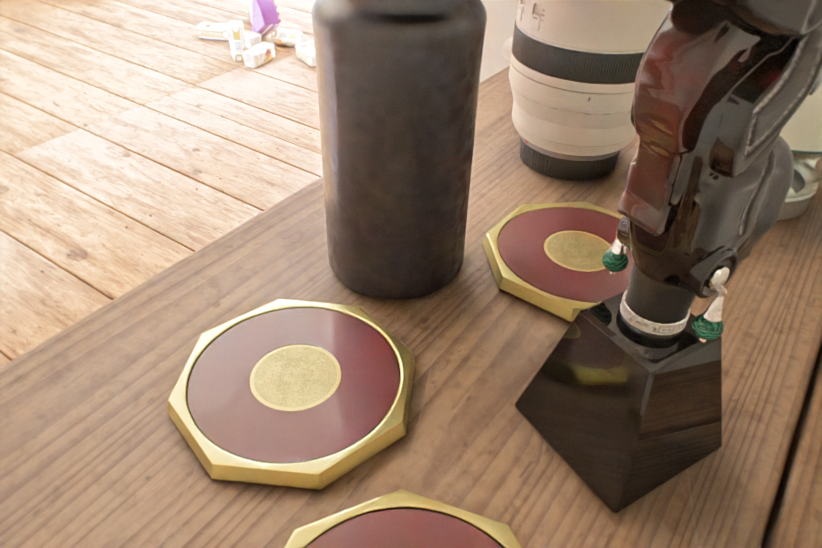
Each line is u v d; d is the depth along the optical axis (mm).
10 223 1218
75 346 301
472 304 332
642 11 355
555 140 410
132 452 256
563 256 353
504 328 319
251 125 1571
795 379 297
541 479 252
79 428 264
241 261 355
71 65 1837
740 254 212
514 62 409
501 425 272
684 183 182
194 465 252
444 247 319
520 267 344
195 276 344
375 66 255
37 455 254
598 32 360
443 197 299
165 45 1984
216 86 1750
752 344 315
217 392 271
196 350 288
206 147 1476
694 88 159
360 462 252
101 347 301
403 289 324
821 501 248
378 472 252
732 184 181
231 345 292
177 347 302
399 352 291
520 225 375
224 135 1526
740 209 190
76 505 237
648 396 221
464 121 284
